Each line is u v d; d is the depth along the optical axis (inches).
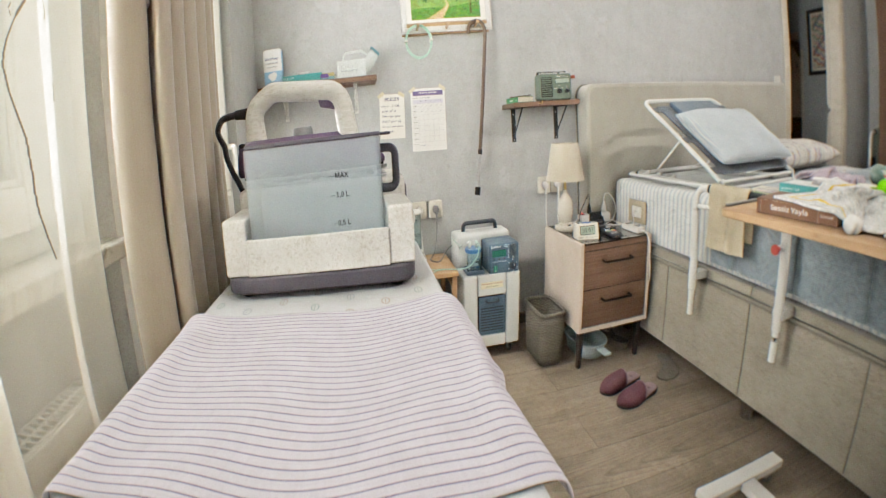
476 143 87.98
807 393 32.68
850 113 84.19
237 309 20.99
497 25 85.12
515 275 77.69
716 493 33.28
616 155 80.17
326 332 17.52
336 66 86.67
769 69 84.00
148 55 20.56
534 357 75.72
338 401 12.57
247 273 21.96
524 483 8.18
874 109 81.45
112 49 19.36
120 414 11.75
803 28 108.67
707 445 43.62
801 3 107.74
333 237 21.54
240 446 10.70
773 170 64.46
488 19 84.38
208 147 27.62
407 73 86.62
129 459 9.99
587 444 51.51
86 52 28.69
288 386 13.61
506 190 88.98
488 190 89.04
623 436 50.85
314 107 87.67
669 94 78.42
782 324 37.50
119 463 9.79
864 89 83.02
